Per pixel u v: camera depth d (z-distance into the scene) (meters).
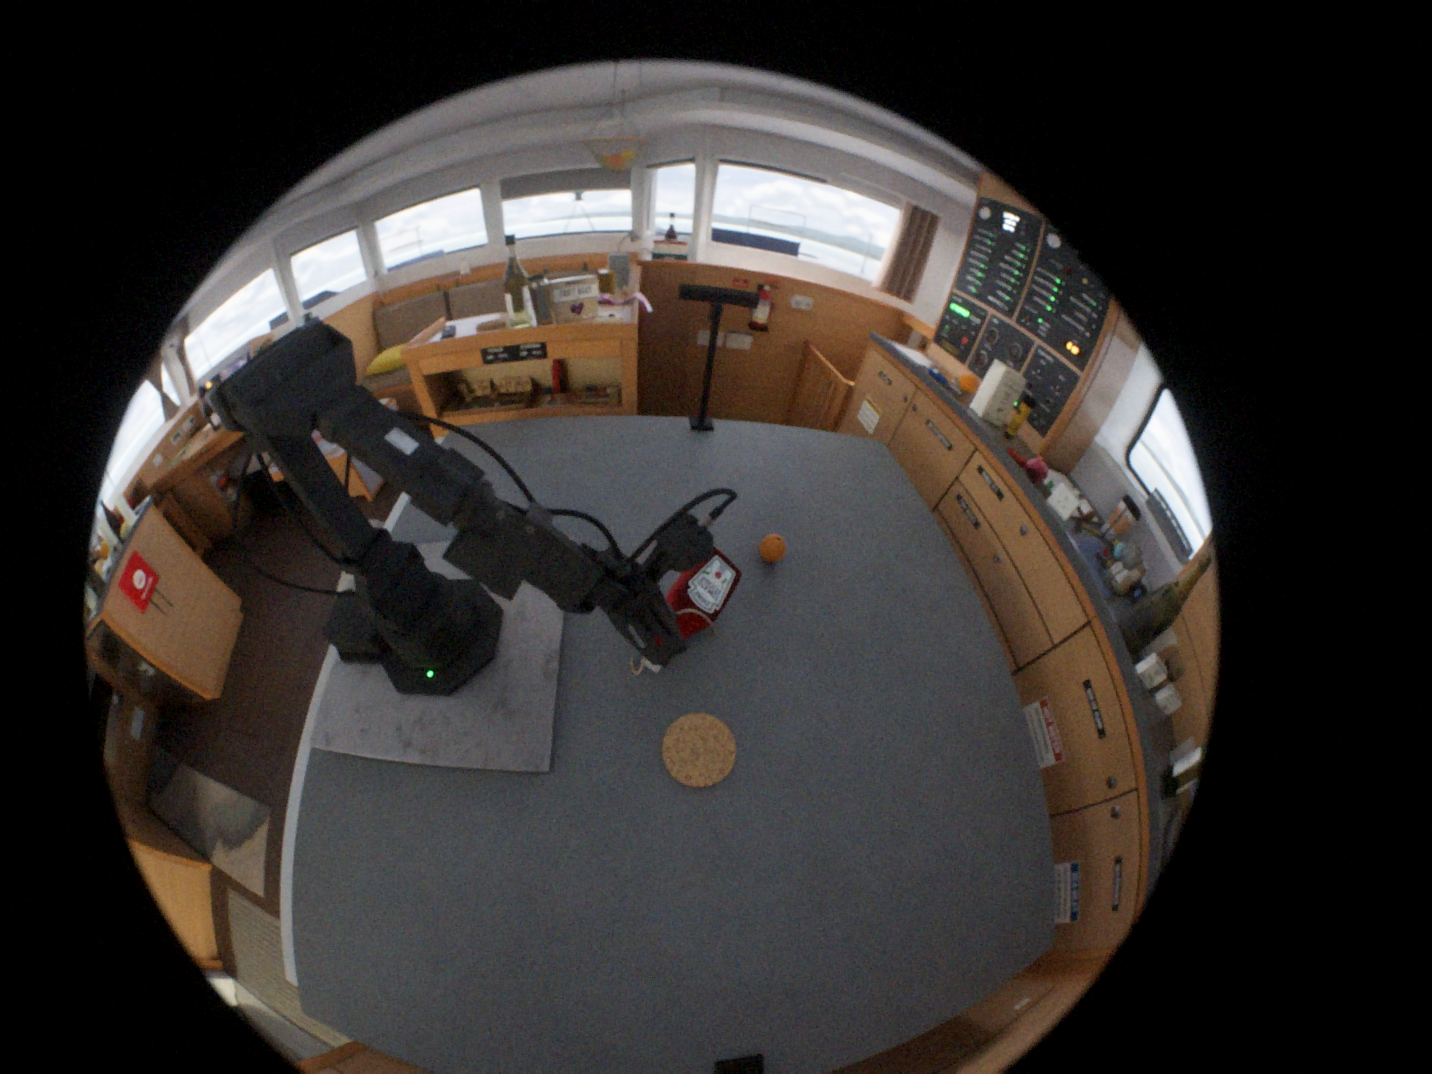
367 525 0.337
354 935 0.302
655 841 0.411
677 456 0.800
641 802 0.434
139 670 0.652
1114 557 0.490
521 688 0.489
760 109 0.480
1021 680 0.684
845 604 0.604
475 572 0.258
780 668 0.537
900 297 1.344
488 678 0.494
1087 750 0.454
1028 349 0.638
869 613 0.597
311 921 0.295
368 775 0.421
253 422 0.139
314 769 0.412
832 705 0.508
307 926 0.288
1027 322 0.588
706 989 0.317
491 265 1.815
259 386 0.135
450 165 0.997
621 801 0.434
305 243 0.900
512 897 0.365
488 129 0.690
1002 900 0.336
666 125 0.790
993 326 0.746
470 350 0.877
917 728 0.490
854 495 0.769
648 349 1.814
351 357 0.182
